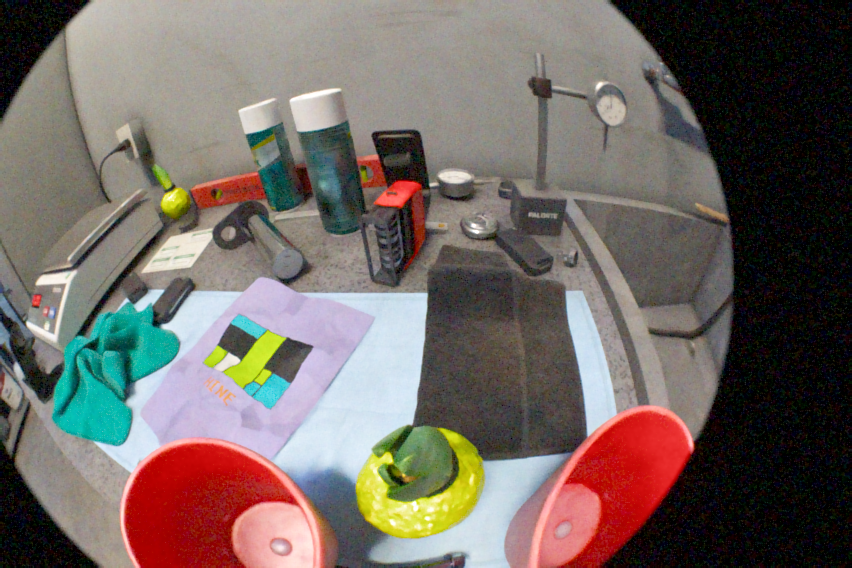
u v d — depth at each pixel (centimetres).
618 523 6.3
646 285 47.1
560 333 21.7
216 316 32.4
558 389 18.1
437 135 45.3
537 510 7.0
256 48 38.8
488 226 33.3
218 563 10.3
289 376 24.5
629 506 6.4
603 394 16.4
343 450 19.1
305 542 13.2
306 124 30.1
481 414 18.3
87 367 24.5
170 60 40.1
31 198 39.9
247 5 32.2
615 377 17.0
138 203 49.8
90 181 60.8
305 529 14.0
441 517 9.9
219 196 57.9
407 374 23.0
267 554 12.4
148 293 39.2
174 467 11.3
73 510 61.5
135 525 7.7
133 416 22.8
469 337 23.5
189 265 42.3
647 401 15.2
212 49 38.9
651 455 6.7
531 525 6.6
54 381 26.6
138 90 44.9
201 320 32.3
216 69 42.0
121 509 7.8
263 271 37.3
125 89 44.4
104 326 27.7
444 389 20.6
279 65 41.0
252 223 38.0
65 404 23.0
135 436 20.9
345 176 34.4
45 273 40.4
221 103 47.1
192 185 61.6
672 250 38.2
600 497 9.7
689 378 30.1
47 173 43.8
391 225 28.3
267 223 37.3
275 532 13.8
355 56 38.4
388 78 40.2
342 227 38.6
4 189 28.9
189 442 11.2
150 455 10.5
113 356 25.7
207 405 22.0
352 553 12.8
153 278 42.3
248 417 21.9
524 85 34.7
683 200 32.0
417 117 44.0
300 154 52.8
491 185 44.5
